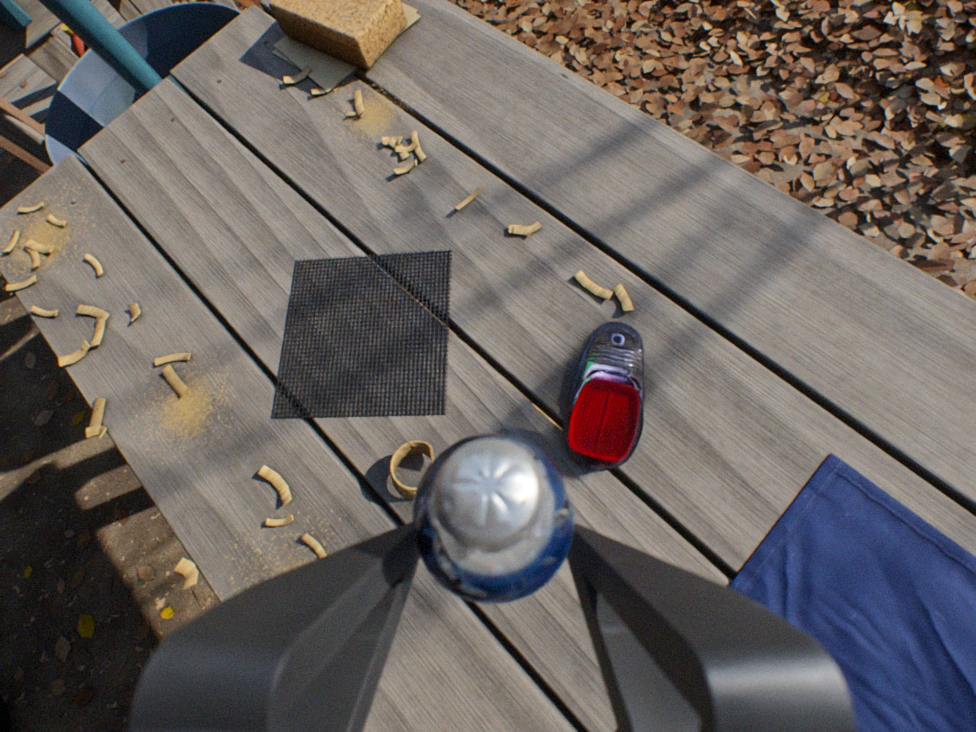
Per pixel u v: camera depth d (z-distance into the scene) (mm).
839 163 1390
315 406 300
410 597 257
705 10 1687
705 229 301
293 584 82
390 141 358
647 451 263
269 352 318
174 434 308
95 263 362
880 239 1289
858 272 278
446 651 246
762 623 68
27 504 1195
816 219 293
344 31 360
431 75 377
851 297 274
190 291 344
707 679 59
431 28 394
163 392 319
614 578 93
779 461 252
